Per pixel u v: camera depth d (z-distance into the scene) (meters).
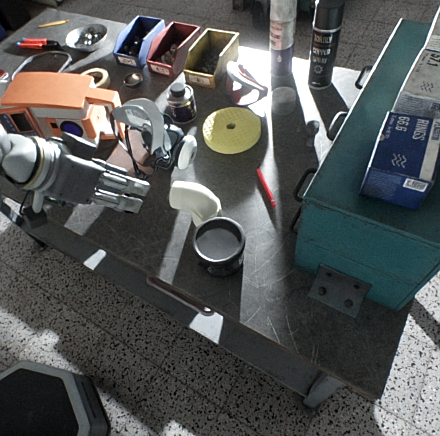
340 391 1.296
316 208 0.502
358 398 1.276
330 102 0.922
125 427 1.334
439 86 0.489
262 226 0.750
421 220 0.449
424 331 1.364
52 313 1.633
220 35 1.056
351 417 1.248
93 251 1.528
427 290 1.445
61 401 1.171
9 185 0.929
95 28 1.259
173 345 1.474
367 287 0.595
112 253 0.783
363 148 0.525
